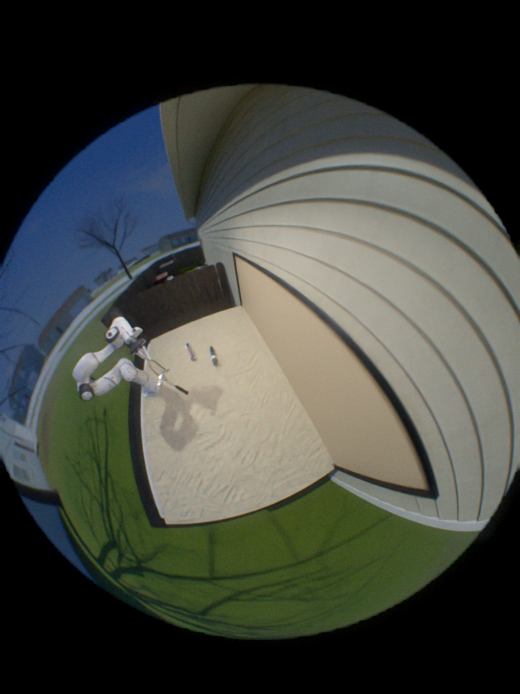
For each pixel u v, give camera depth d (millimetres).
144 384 749
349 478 646
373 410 279
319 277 410
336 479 858
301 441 689
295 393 867
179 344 1155
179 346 1140
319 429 675
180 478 538
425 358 171
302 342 552
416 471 123
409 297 166
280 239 472
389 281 196
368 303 285
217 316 1370
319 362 483
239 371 974
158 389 876
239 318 1330
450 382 108
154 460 577
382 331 275
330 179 120
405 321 202
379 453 263
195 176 597
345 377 366
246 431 735
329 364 427
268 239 545
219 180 501
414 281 139
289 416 781
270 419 775
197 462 612
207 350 1097
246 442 697
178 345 1148
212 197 859
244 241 811
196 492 500
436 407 144
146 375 764
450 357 103
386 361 293
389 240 136
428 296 122
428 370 167
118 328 457
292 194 249
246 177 311
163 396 853
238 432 731
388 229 121
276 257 579
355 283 295
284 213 348
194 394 870
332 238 271
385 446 240
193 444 675
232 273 1568
